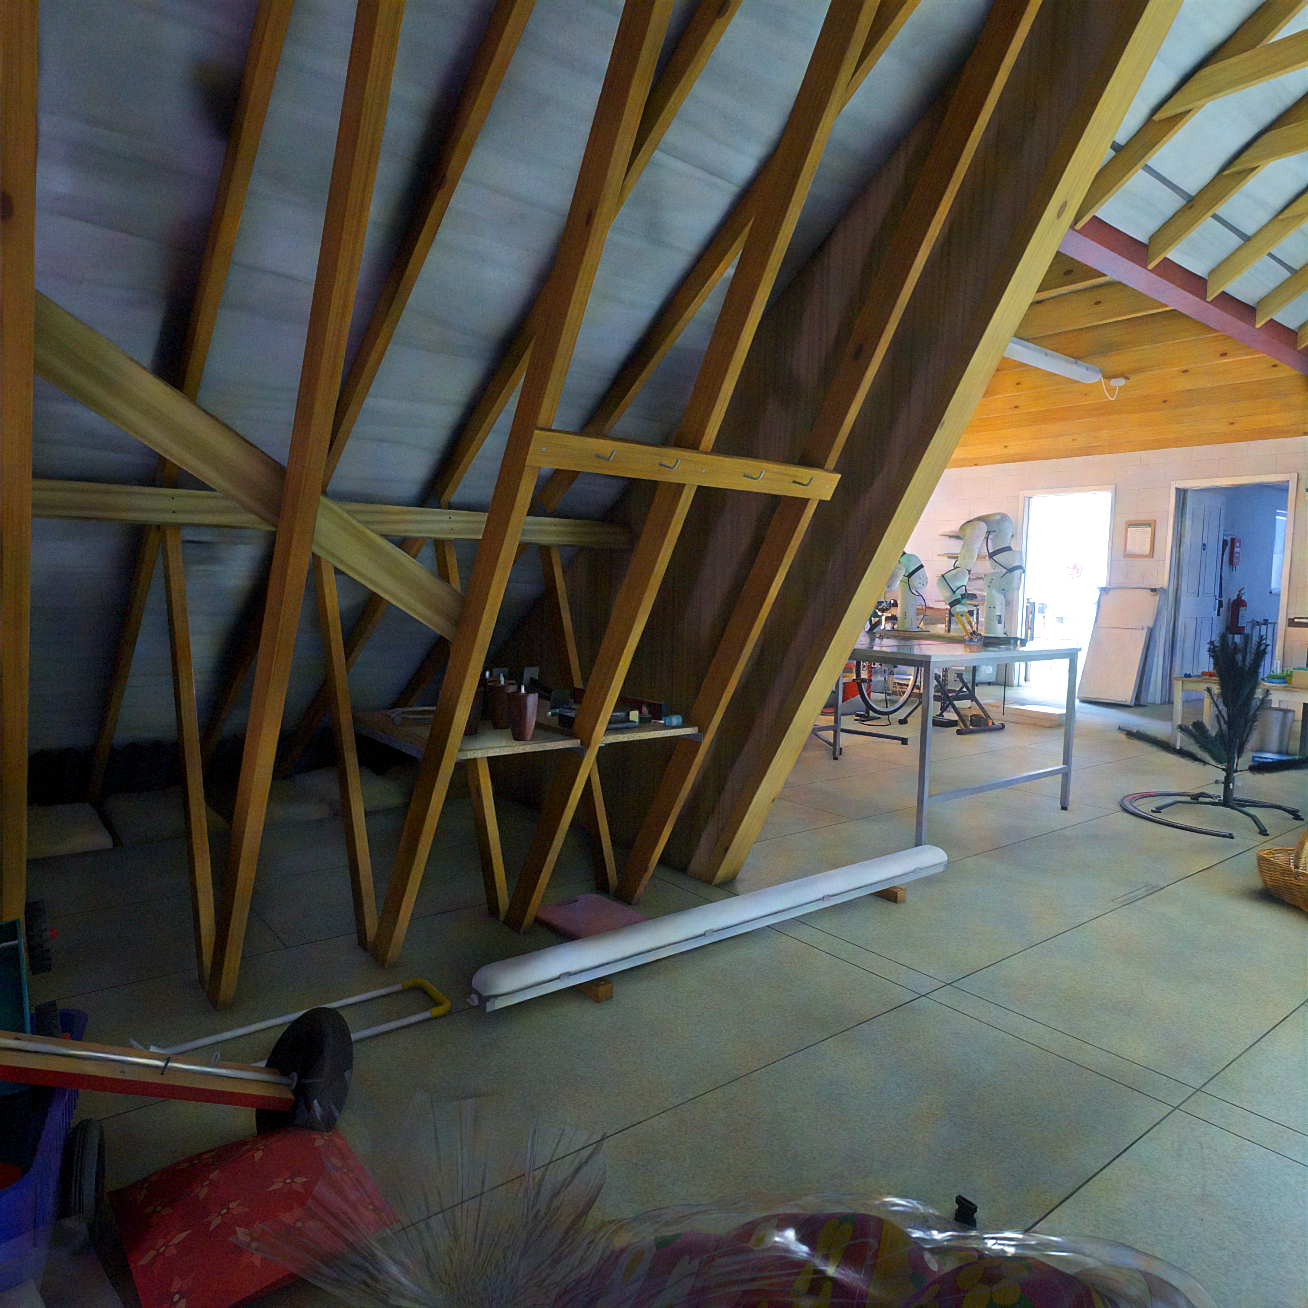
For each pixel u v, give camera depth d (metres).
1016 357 4.756
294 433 1.505
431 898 2.846
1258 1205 1.518
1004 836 3.748
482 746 2.151
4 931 1.548
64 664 3.123
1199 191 3.463
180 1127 1.647
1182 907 2.956
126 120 1.696
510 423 2.820
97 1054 1.355
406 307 2.298
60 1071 1.288
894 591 10.718
